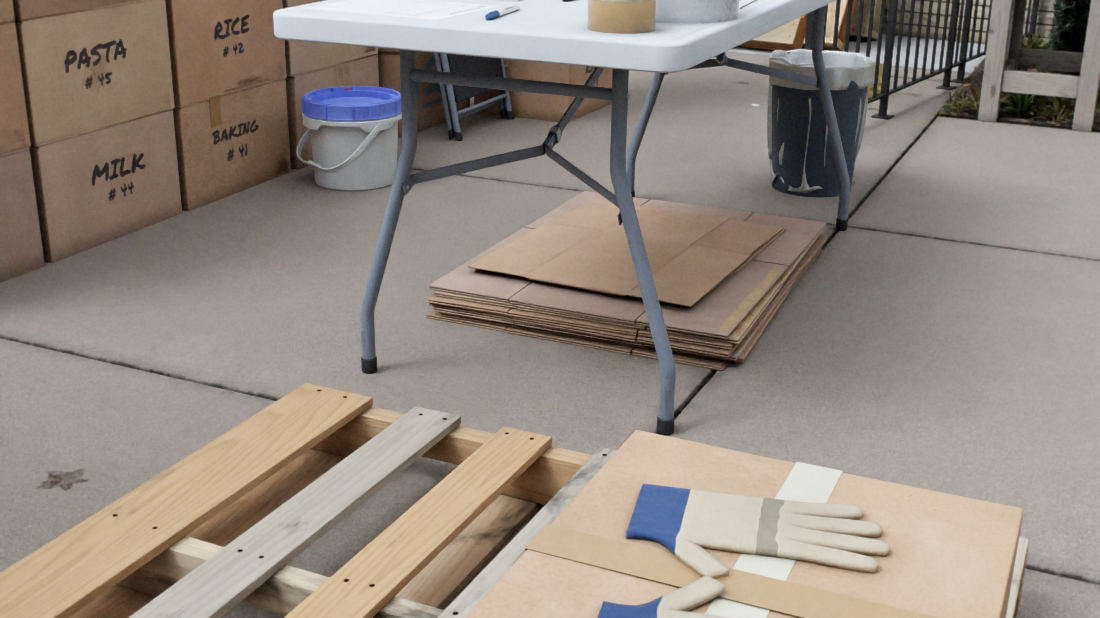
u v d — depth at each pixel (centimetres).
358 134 383.6
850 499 125.7
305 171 412.0
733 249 308.9
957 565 114.3
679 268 294.6
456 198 383.8
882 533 119.5
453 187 395.5
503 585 110.5
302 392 221.4
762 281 292.2
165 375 259.2
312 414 213.2
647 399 249.6
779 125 388.8
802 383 257.7
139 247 335.7
